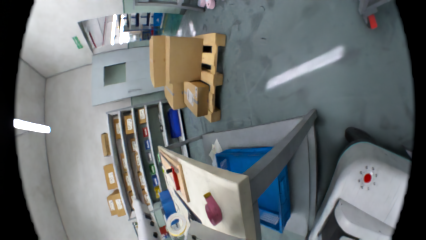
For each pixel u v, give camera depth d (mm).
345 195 238
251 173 226
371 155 178
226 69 1296
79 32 1102
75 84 1615
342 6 333
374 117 281
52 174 1026
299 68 659
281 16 684
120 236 1766
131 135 2347
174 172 424
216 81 1324
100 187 1750
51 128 1143
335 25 400
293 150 313
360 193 189
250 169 244
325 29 458
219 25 1273
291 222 605
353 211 194
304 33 578
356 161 219
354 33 317
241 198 154
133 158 2303
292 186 605
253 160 850
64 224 971
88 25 2729
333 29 417
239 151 923
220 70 1387
